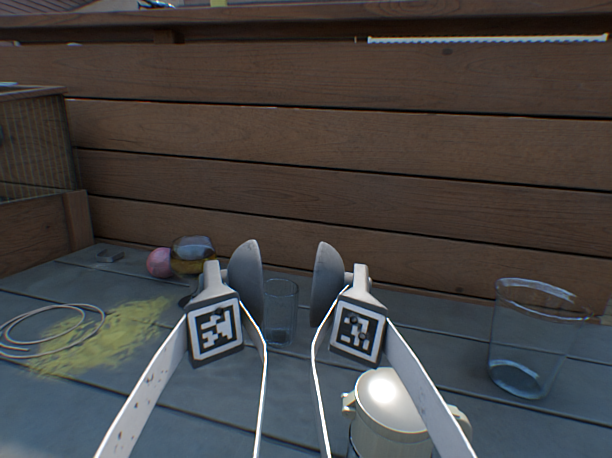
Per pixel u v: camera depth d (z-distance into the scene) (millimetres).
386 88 735
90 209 1055
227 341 117
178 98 871
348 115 772
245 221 921
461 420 299
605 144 660
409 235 815
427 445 279
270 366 502
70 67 930
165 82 868
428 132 738
